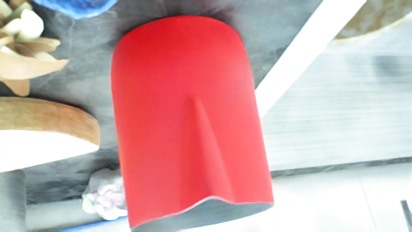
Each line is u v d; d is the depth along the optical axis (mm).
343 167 671
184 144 171
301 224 623
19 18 170
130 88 190
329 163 611
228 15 208
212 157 166
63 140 262
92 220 534
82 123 272
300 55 261
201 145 165
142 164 177
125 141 188
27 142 253
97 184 409
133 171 180
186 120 174
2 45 168
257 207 221
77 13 148
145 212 172
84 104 274
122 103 194
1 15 165
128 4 186
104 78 246
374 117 647
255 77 283
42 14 181
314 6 214
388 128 647
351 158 606
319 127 604
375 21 461
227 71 192
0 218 331
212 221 235
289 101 606
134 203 178
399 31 647
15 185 357
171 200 168
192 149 167
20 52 183
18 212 353
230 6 201
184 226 232
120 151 196
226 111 183
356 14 473
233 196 169
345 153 600
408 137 653
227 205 237
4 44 169
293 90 617
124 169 189
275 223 611
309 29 233
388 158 661
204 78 184
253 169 182
